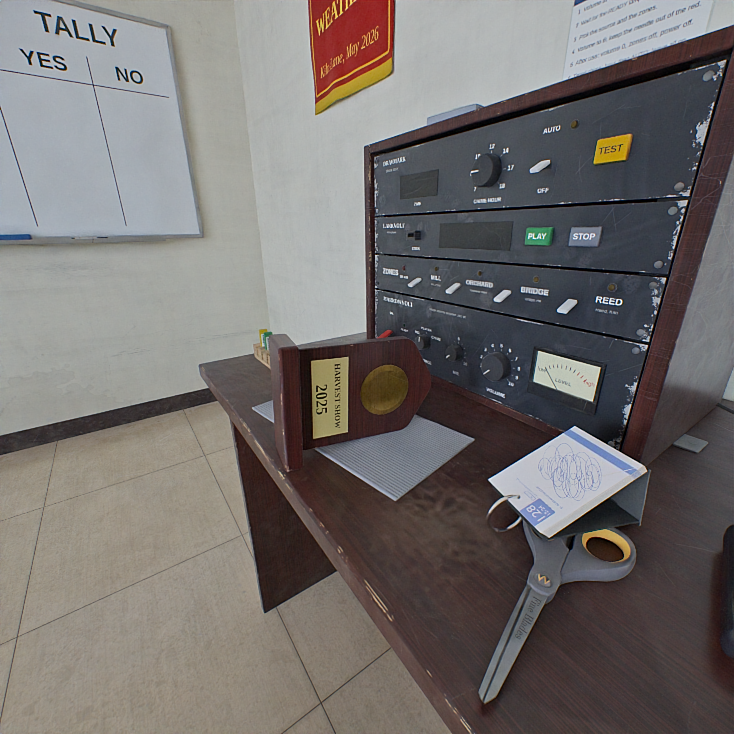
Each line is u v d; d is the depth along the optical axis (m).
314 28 1.278
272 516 0.941
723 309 0.413
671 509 0.357
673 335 0.348
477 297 0.538
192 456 1.746
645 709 0.210
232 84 1.886
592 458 0.324
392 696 0.840
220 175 1.973
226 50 1.831
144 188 1.788
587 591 0.278
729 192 0.312
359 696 0.841
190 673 0.888
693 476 0.404
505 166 0.459
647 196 0.348
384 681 0.868
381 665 0.900
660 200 0.344
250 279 2.222
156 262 1.920
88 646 0.949
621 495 0.344
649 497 0.373
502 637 0.240
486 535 0.330
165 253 1.931
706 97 0.302
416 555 0.310
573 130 0.388
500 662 0.224
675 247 0.340
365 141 1.199
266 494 0.910
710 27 0.522
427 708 0.818
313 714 0.810
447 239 0.559
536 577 0.272
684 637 0.246
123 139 1.692
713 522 0.341
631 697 0.215
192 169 1.874
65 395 1.860
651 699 0.214
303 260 1.767
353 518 0.351
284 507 0.955
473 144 0.489
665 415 0.401
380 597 0.275
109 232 1.760
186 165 1.858
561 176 0.407
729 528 0.306
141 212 1.808
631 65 0.331
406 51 0.980
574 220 0.406
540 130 0.415
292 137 1.596
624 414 0.406
